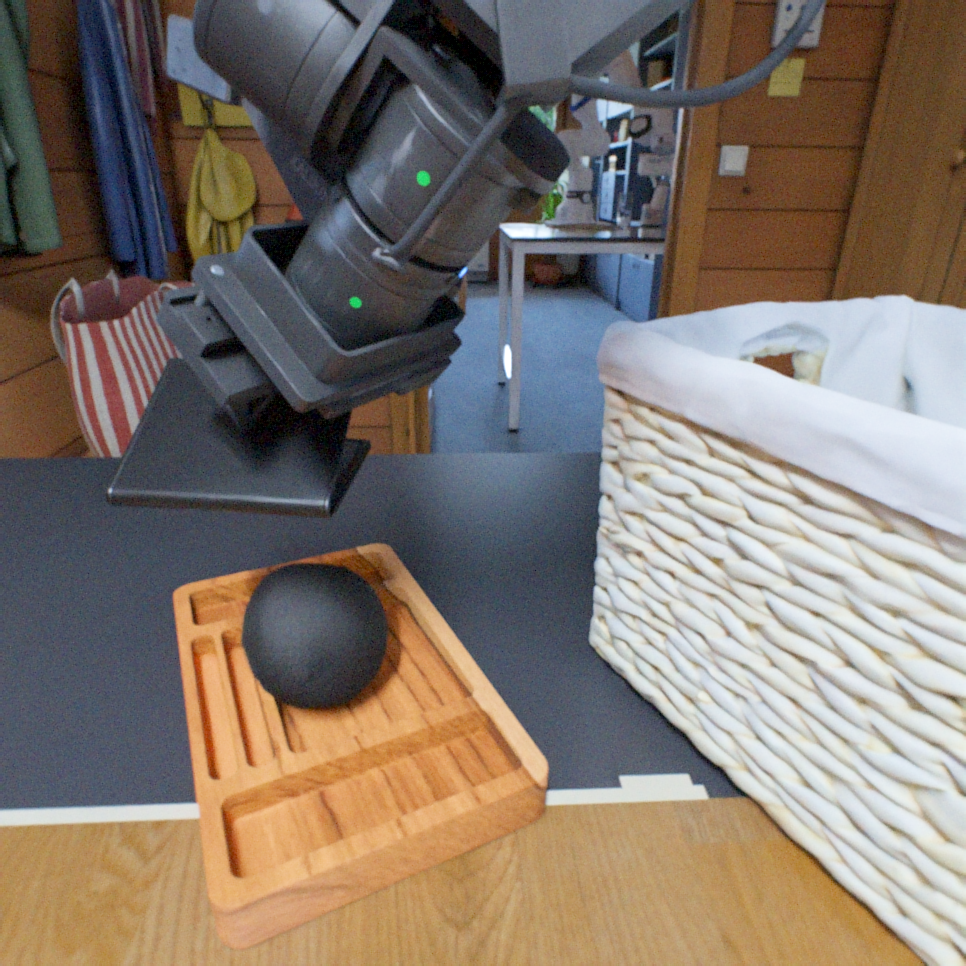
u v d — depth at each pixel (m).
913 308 0.440
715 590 0.316
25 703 0.385
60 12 1.373
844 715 0.263
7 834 0.307
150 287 1.508
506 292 3.344
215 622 0.441
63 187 1.377
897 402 0.445
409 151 0.211
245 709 0.368
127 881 0.287
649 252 2.589
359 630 0.343
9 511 0.607
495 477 0.688
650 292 4.676
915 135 1.748
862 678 0.255
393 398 2.215
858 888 0.272
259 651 0.335
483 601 0.484
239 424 0.295
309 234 0.254
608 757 0.353
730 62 1.873
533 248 2.562
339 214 0.237
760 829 0.313
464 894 0.283
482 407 3.195
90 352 1.133
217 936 0.267
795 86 1.904
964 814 0.228
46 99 1.322
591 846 0.305
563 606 0.479
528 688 0.401
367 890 0.280
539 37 0.177
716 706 0.330
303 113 0.212
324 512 0.285
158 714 0.379
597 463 0.725
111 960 0.258
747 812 0.322
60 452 1.356
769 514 0.276
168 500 0.288
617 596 0.386
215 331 0.258
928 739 0.235
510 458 0.736
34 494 0.640
